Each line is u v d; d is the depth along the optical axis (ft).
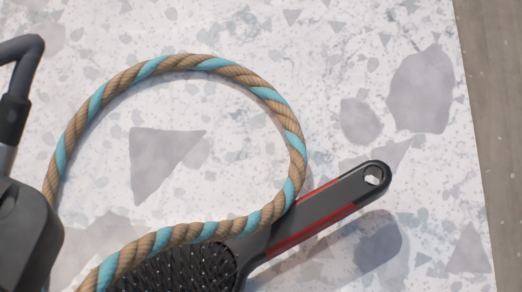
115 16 2.314
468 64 2.269
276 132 2.225
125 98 2.254
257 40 2.290
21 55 1.041
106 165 2.209
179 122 2.235
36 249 1.033
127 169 2.206
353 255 2.142
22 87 1.047
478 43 2.284
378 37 2.287
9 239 1.032
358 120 2.230
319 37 2.289
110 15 2.315
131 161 2.211
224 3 2.318
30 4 2.328
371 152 2.208
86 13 2.318
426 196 2.177
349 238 2.153
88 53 2.288
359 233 2.155
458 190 2.179
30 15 2.320
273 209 1.942
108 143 2.224
